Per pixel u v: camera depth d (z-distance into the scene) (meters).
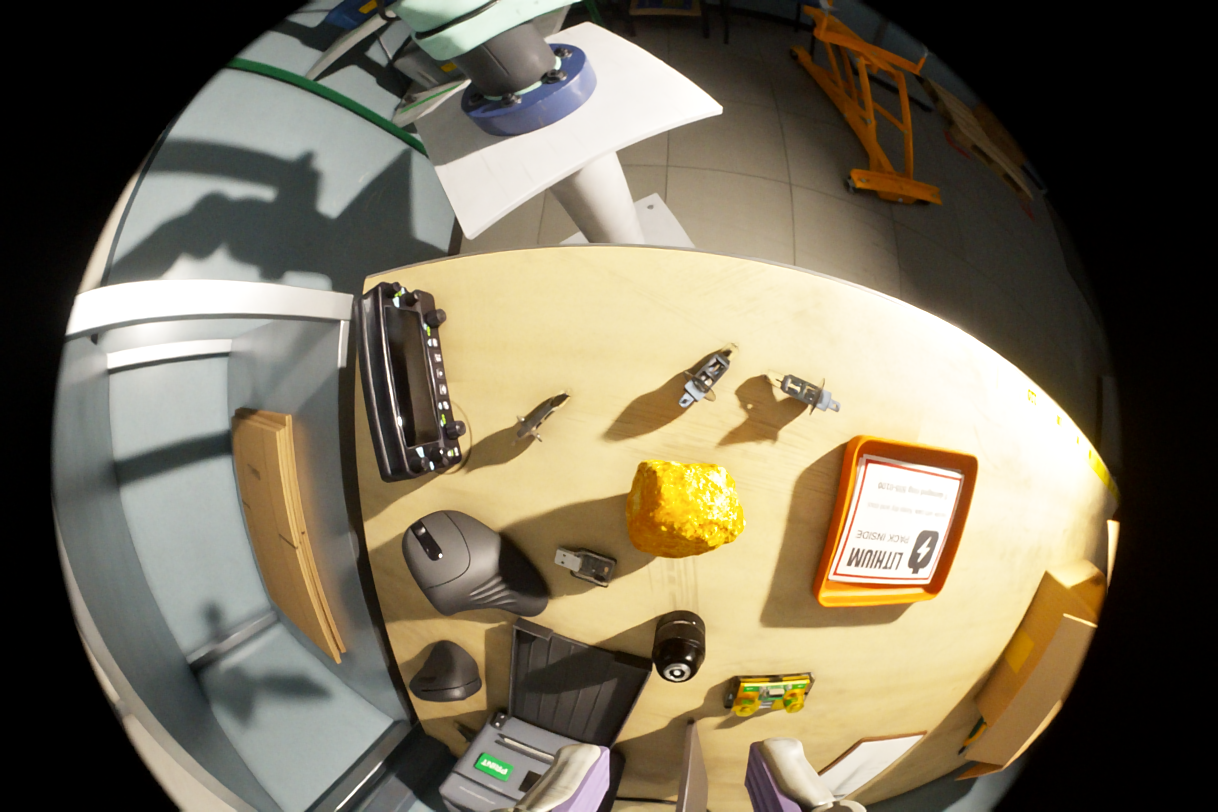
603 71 0.209
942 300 0.626
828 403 0.154
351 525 0.325
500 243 1.073
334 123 0.367
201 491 0.385
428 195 0.853
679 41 0.584
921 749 0.163
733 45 0.515
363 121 0.446
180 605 0.279
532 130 0.253
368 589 0.355
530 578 0.240
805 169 0.691
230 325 0.396
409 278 0.230
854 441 0.157
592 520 0.227
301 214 0.459
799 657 0.203
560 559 0.233
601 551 0.230
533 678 0.277
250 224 0.333
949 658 0.151
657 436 0.203
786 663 0.207
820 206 0.721
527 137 0.260
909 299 0.690
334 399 0.286
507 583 0.234
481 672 0.304
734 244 0.861
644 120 0.223
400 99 0.497
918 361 0.138
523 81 0.186
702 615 0.219
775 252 0.826
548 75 0.185
